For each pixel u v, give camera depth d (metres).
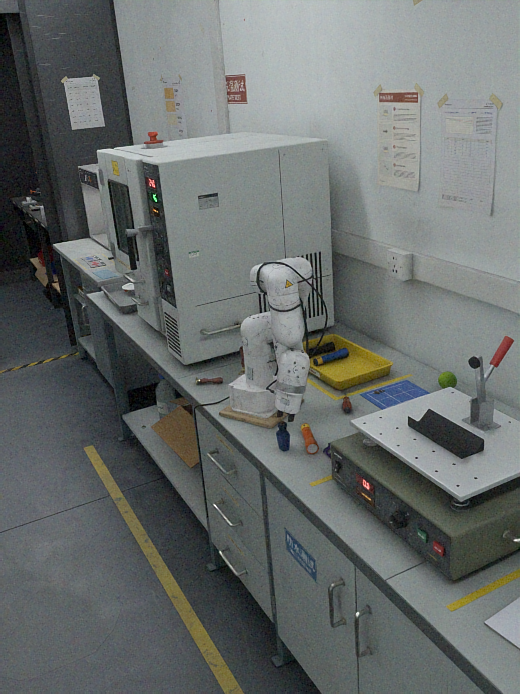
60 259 4.566
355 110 2.275
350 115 2.307
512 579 1.298
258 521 2.012
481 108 1.792
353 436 1.599
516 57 1.658
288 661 2.144
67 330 5.197
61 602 2.471
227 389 2.169
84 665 2.197
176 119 3.699
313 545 1.683
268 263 1.729
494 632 1.184
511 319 1.878
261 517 1.981
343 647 1.670
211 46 3.058
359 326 2.573
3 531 2.896
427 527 1.310
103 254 3.987
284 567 1.896
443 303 2.115
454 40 1.819
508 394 1.959
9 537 2.854
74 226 4.450
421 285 2.189
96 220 4.395
